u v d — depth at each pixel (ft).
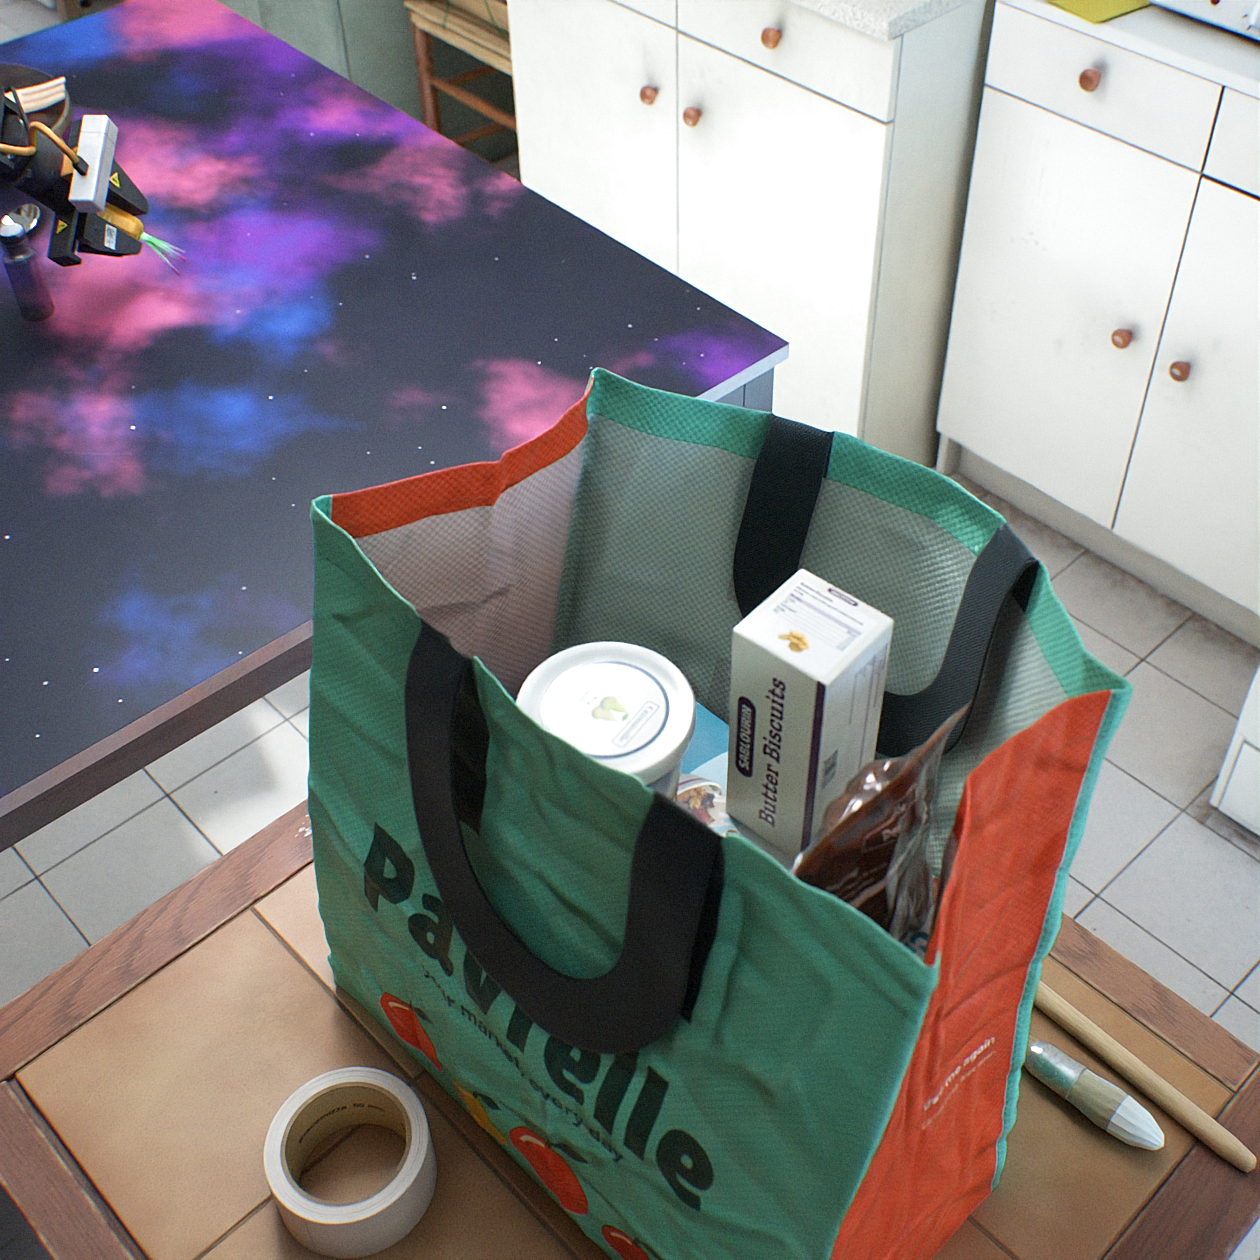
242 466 4.814
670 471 3.224
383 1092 3.301
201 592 4.416
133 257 5.682
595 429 3.217
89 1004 3.653
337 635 2.971
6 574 4.484
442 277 5.552
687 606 3.393
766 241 7.852
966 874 2.529
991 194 7.406
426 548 3.019
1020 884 2.709
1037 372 7.742
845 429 8.114
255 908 3.839
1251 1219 3.243
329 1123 3.384
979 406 8.161
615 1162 2.856
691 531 3.299
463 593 3.122
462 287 5.504
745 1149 2.557
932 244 7.642
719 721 3.106
